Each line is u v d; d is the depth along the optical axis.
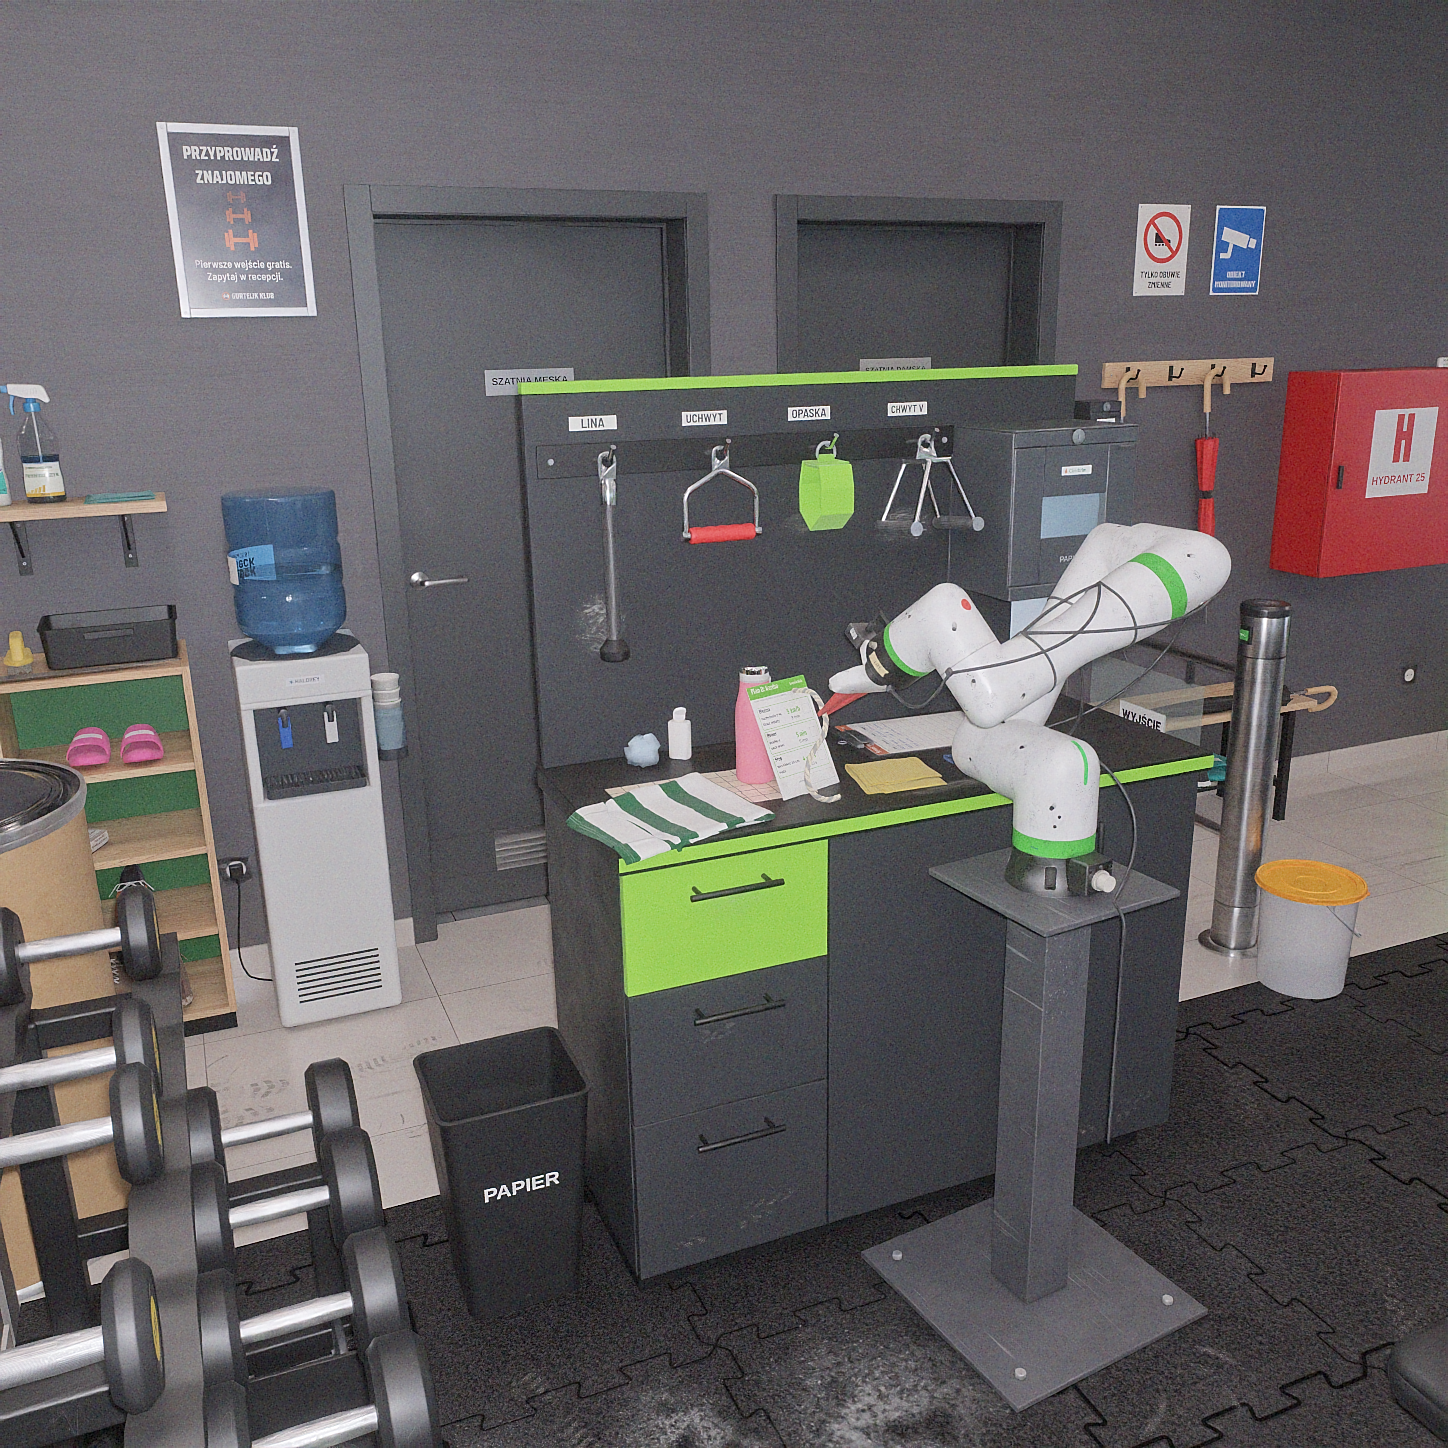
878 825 2.292
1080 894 2.155
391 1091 3.138
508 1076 2.528
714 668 2.623
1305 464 4.627
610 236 3.754
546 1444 2.129
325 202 3.300
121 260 3.159
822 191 3.801
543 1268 2.415
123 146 3.101
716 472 2.434
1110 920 2.598
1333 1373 2.242
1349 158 4.507
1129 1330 2.328
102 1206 2.584
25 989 1.904
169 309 3.226
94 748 3.263
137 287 3.187
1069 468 2.561
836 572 2.675
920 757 2.558
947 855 2.398
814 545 2.640
